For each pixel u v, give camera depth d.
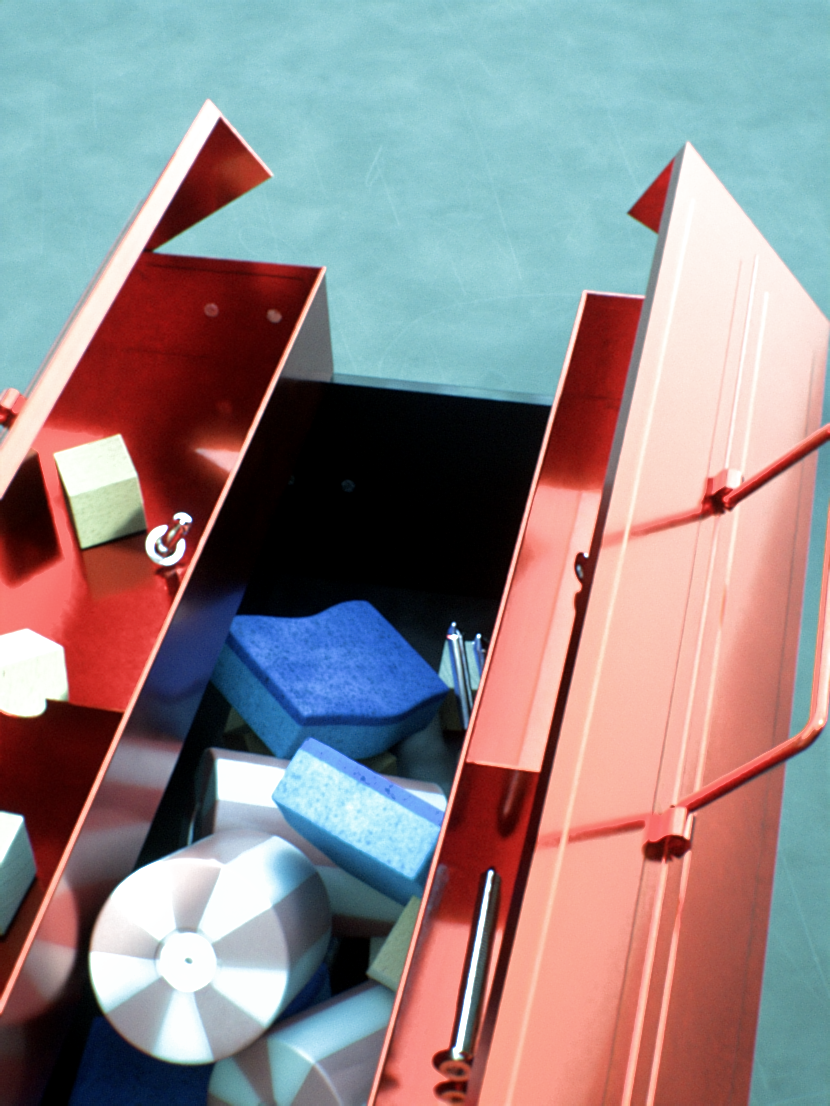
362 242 1.234
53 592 0.783
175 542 0.740
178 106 1.379
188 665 0.715
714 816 0.579
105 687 0.742
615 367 0.847
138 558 0.796
